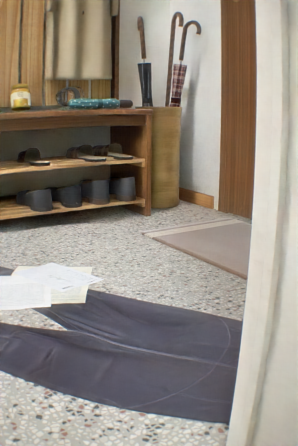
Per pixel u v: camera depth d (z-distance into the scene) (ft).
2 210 5.717
